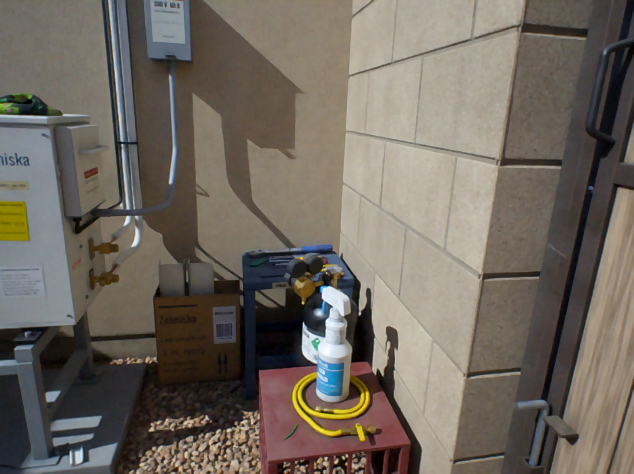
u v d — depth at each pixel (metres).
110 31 1.373
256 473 1.193
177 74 1.451
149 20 1.319
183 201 1.574
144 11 1.380
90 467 1.135
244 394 1.521
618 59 0.630
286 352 1.790
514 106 0.662
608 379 0.641
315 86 1.554
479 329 0.770
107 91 1.423
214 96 1.495
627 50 0.593
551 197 0.721
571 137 0.682
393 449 1.048
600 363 0.654
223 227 1.632
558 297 0.715
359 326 1.476
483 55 0.715
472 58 0.748
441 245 0.875
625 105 0.597
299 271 1.196
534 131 0.681
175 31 1.342
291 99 1.550
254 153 1.577
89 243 1.216
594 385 0.666
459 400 0.810
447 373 0.854
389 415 1.040
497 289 0.753
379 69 1.244
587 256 0.666
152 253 1.605
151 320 1.678
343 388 1.073
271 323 1.716
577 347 0.697
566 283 0.701
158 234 1.590
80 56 1.379
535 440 0.762
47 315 1.089
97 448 1.190
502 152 0.680
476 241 0.746
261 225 1.660
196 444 1.284
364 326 1.417
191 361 1.541
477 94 0.735
